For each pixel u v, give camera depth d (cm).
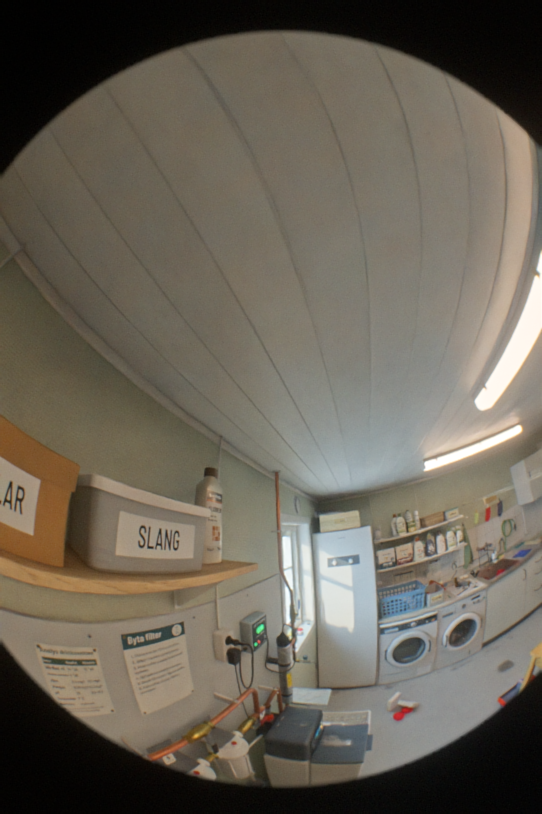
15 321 12.8
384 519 215.2
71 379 28.0
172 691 14.7
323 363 49.8
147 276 27.4
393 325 39.7
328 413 69.7
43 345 20.7
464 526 163.3
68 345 27.1
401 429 85.3
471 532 156.4
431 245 23.4
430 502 200.6
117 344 38.4
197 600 43.6
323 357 48.5
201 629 37.3
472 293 29.2
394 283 31.3
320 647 116.8
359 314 37.9
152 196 16.2
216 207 20.4
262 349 45.3
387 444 99.4
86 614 14.0
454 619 84.0
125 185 12.8
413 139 8.4
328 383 56.3
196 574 27.8
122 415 41.0
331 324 40.1
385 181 16.2
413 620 103.3
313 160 15.1
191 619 36.5
